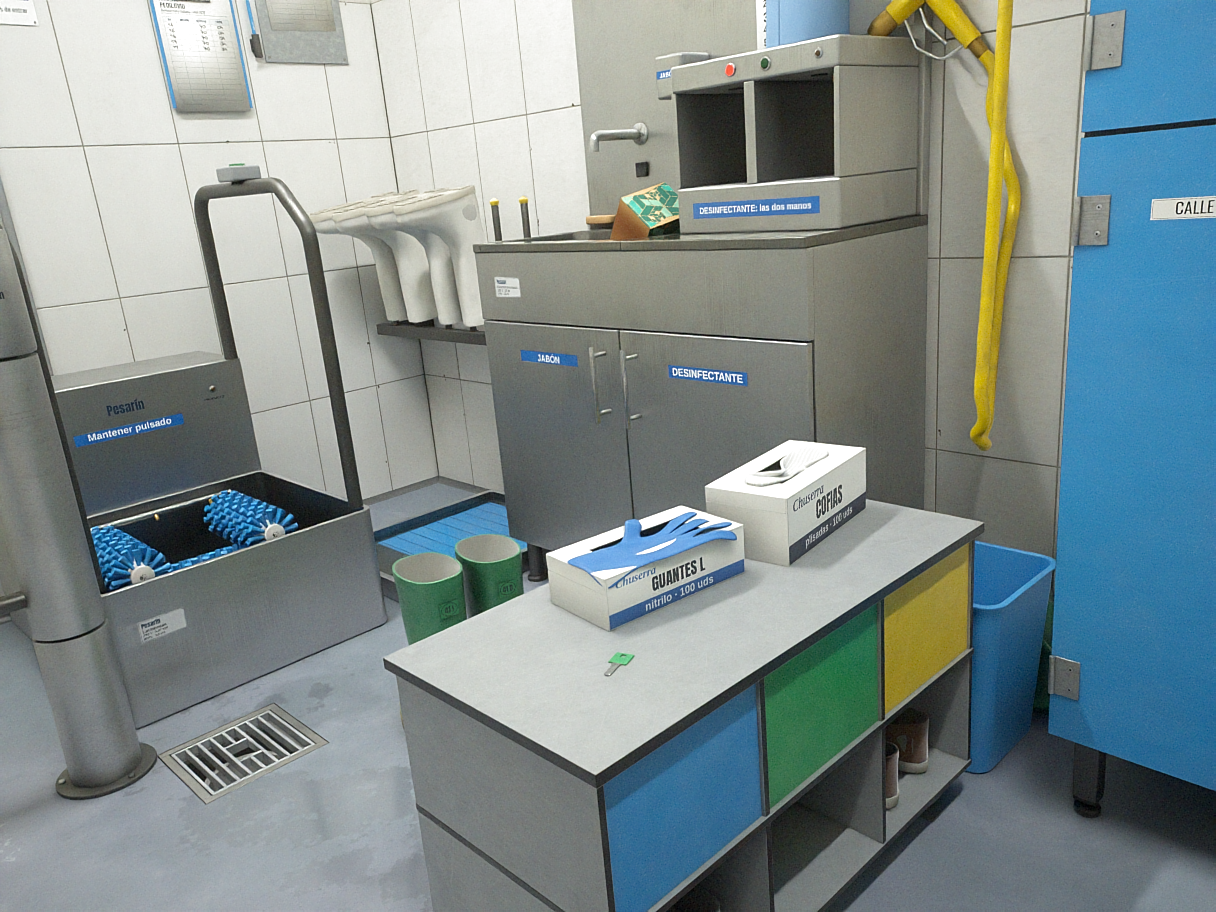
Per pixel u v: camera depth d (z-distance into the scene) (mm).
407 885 1454
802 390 1705
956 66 1785
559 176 2620
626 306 1969
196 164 2741
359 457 3241
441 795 1152
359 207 2764
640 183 2374
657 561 1197
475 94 2785
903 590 1294
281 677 2127
